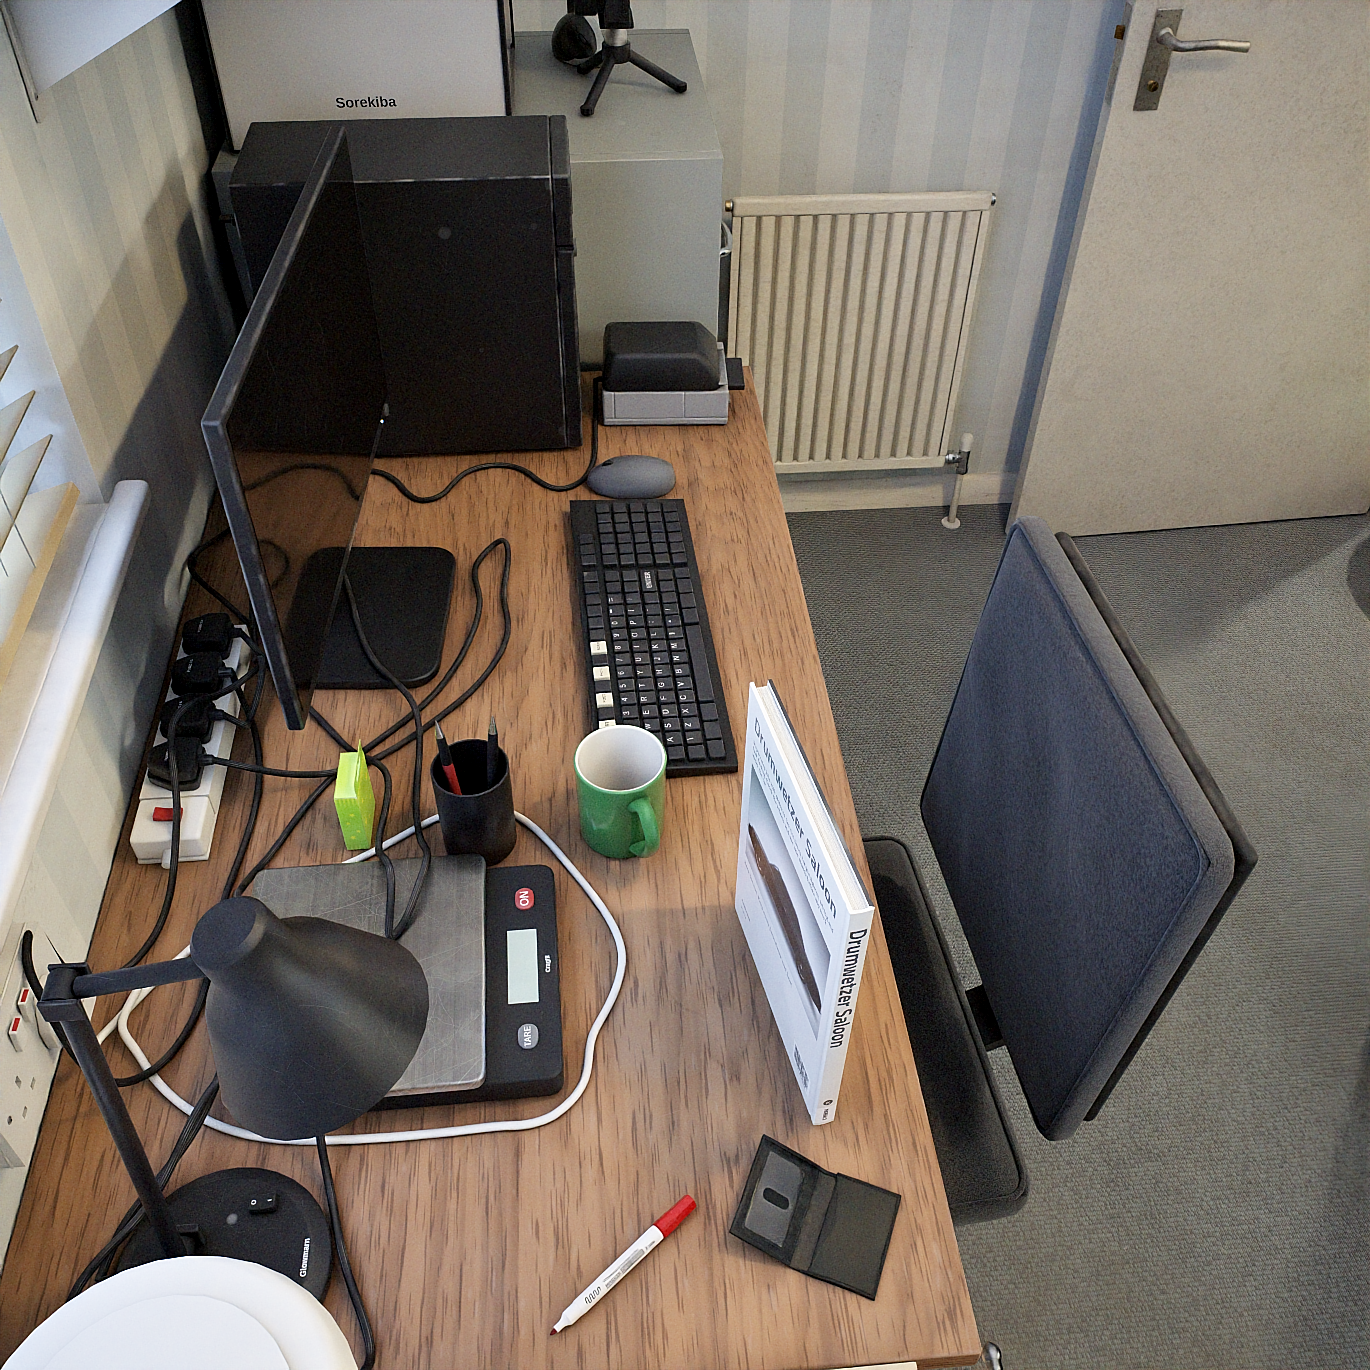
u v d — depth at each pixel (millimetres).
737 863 1192
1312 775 2273
